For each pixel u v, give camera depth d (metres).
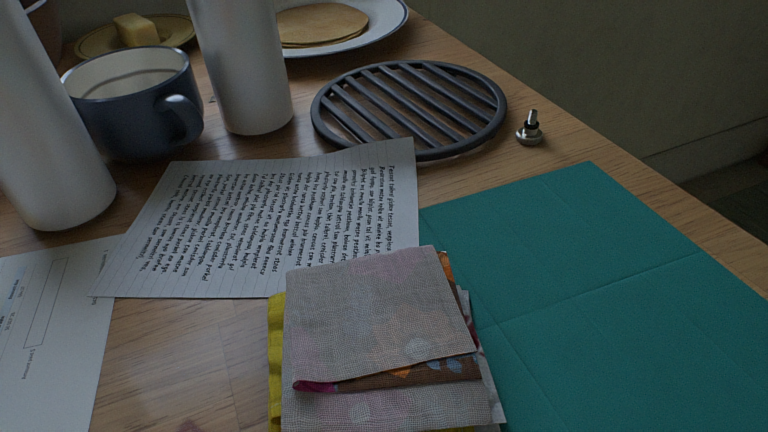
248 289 0.298
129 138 0.372
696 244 0.304
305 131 0.436
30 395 0.254
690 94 1.270
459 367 0.233
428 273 0.274
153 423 0.239
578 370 0.245
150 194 0.380
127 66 0.430
